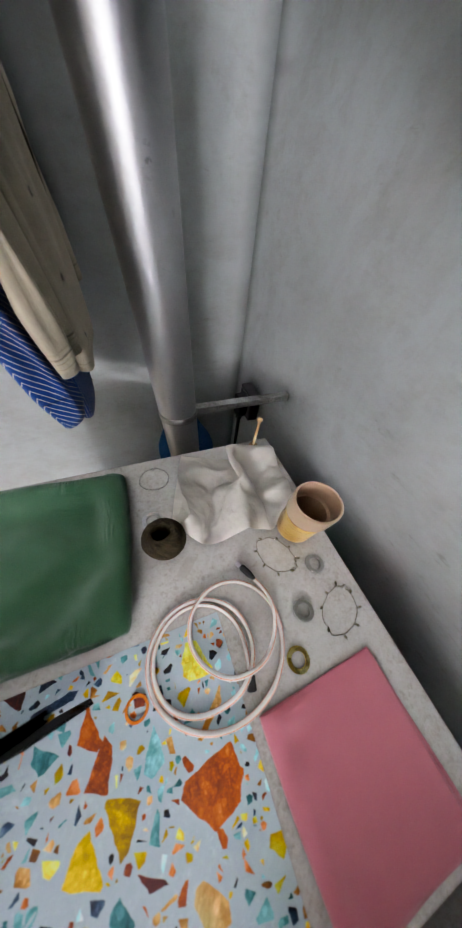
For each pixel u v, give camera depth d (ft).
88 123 0.706
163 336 1.234
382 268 1.114
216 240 1.934
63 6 0.564
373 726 0.892
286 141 1.433
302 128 1.309
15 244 0.777
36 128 1.281
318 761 0.824
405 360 1.128
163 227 0.900
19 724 0.810
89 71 0.625
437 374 1.020
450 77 0.764
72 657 0.932
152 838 0.703
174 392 1.560
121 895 0.644
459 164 0.797
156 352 1.312
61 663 0.918
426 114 0.838
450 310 0.922
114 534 1.144
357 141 1.069
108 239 1.721
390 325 1.150
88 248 1.725
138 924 0.622
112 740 0.810
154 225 0.883
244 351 2.814
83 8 0.556
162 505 1.378
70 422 1.305
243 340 2.758
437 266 0.923
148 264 0.973
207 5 1.167
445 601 1.267
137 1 0.566
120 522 1.193
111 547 1.114
